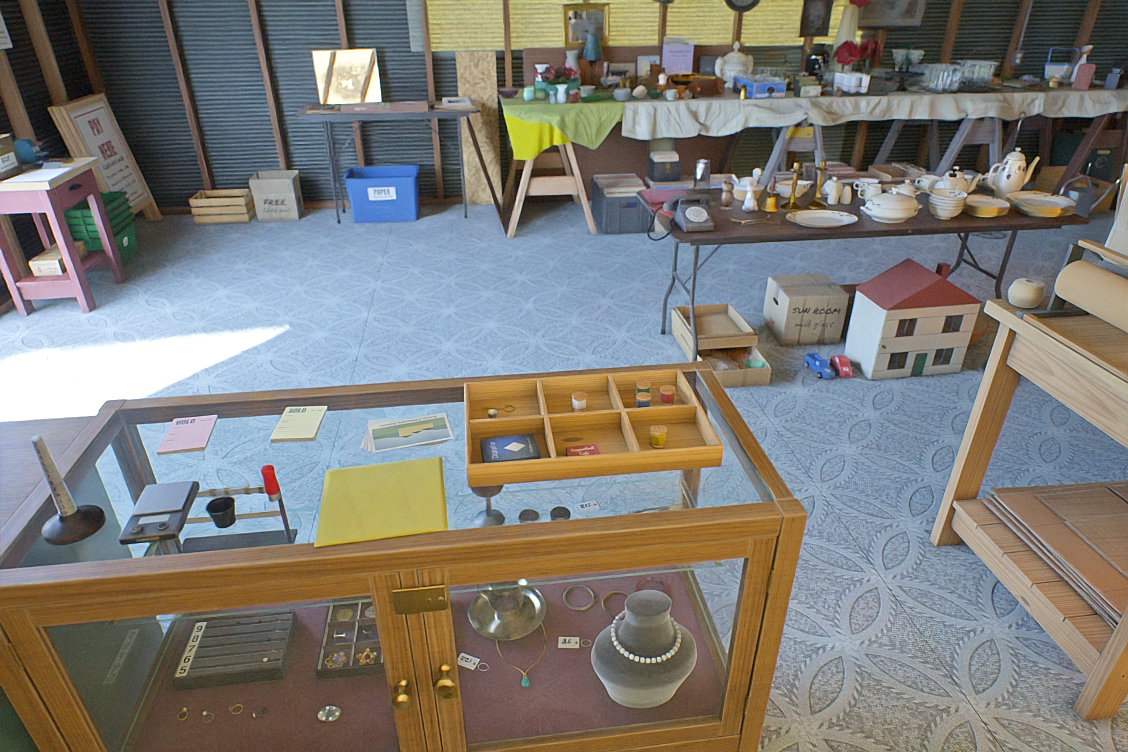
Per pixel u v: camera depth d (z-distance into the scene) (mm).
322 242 5127
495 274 4556
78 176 4028
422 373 3418
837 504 2554
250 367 3479
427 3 5328
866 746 1751
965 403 3153
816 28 5663
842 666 1955
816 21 5636
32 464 1239
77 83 5170
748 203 3156
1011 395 2083
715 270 4598
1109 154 6088
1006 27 5946
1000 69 6114
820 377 3343
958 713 1828
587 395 1370
